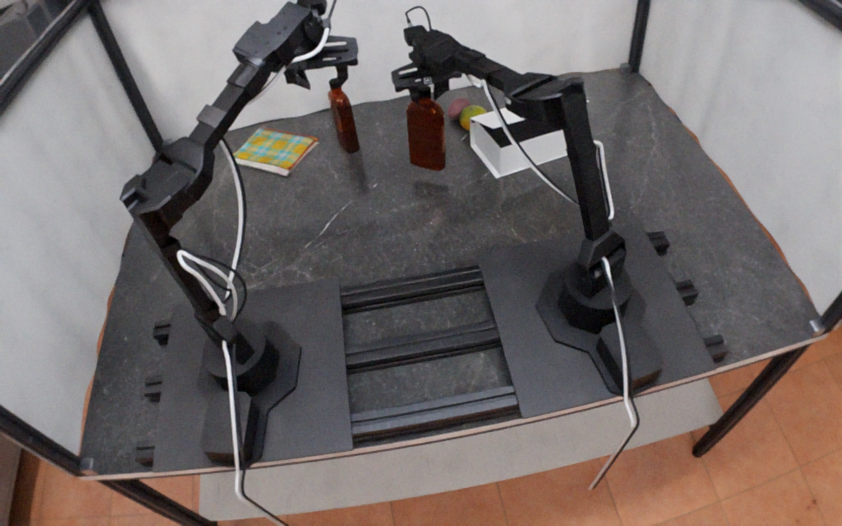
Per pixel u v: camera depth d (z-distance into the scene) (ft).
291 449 2.763
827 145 2.841
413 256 3.806
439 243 3.866
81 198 3.579
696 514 4.615
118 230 4.119
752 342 3.068
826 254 3.022
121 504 5.125
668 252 3.622
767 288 3.324
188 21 4.182
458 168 4.397
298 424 2.861
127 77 4.324
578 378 2.901
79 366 3.193
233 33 4.385
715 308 3.271
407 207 4.141
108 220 3.965
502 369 3.156
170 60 4.439
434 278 3.496
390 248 3.876
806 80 2.875
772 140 3.387
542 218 3.943
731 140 3.925
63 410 2.914
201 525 4.107
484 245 3.816
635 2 4.723
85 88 3.763
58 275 3.143
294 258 3.894
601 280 2.861
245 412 2.738
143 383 3.267
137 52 4.275
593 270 2.819
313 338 3.236
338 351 3.161
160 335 3.371
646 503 4.776
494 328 3.221
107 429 3.045
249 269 3.863
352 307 3.490
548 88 2.516
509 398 2.886
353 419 2.881
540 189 4.152
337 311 3.357
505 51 4.987
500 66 2.779
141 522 4.988
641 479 4.949
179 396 3.020
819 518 4.317
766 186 3.562
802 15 2.748
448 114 4.779
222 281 3.808
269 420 2.887
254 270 3.852
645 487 4.887
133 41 4.184
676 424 4.550
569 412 3.092
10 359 2.515
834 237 2.919
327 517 5.002
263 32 2.240
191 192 2.070
